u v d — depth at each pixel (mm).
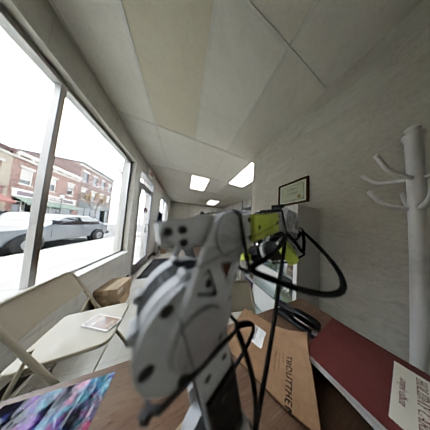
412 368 275
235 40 731
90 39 753
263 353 337
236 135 1516
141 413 60
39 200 726
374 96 693
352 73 800
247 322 126
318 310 541
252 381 111
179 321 64
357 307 697
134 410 219
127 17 662
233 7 614
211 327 76
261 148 1741
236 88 997
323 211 922
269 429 206
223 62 838
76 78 815
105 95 1104
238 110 1189
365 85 734
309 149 1070
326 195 910
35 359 444
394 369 273
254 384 111
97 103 1021
